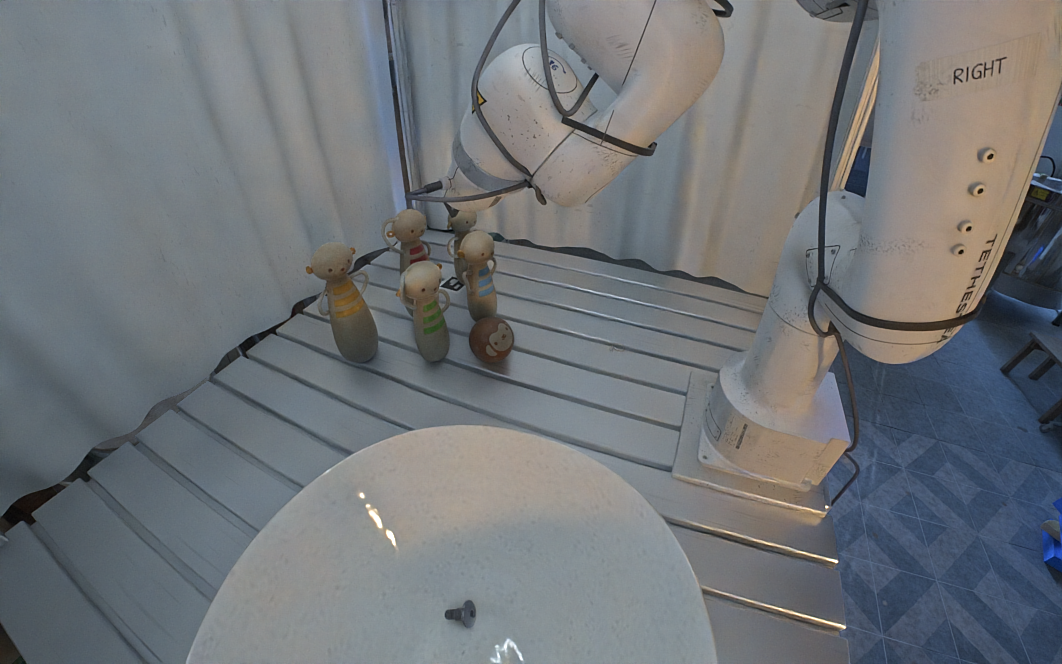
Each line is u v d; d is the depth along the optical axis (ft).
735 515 1.229
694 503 1.270
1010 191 0.469
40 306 1.050
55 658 0.768
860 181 13.513
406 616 0.904
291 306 2.108
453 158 1.047
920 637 2.850
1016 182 0.462
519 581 0.985
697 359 1.857
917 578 3.255
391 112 2.488
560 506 0.967
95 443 1.297
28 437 1.064
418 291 1.534
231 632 0.610
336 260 1.468
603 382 1.729
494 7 1.985
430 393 1.680
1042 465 4.210
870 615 3.035
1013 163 0.446
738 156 2.026
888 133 0.503
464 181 1.064
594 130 0.814
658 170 2.234
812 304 0.867
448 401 1.661
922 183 0.501
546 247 8.724
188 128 1.339
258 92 1.572
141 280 1.310
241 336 1.853
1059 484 3.971
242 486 1.232
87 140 1.077
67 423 1.198
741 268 2.336
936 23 0.397
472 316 1.990
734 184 2.123
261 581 0.697
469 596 0.978
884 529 3.687
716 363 1.836
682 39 0.682
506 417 1.571
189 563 1.006
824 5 0.653
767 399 1.213
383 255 2.624
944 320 0.606
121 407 1.324
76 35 0.986
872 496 4.012
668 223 2.327
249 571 0.684
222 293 1.709
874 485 4.124
